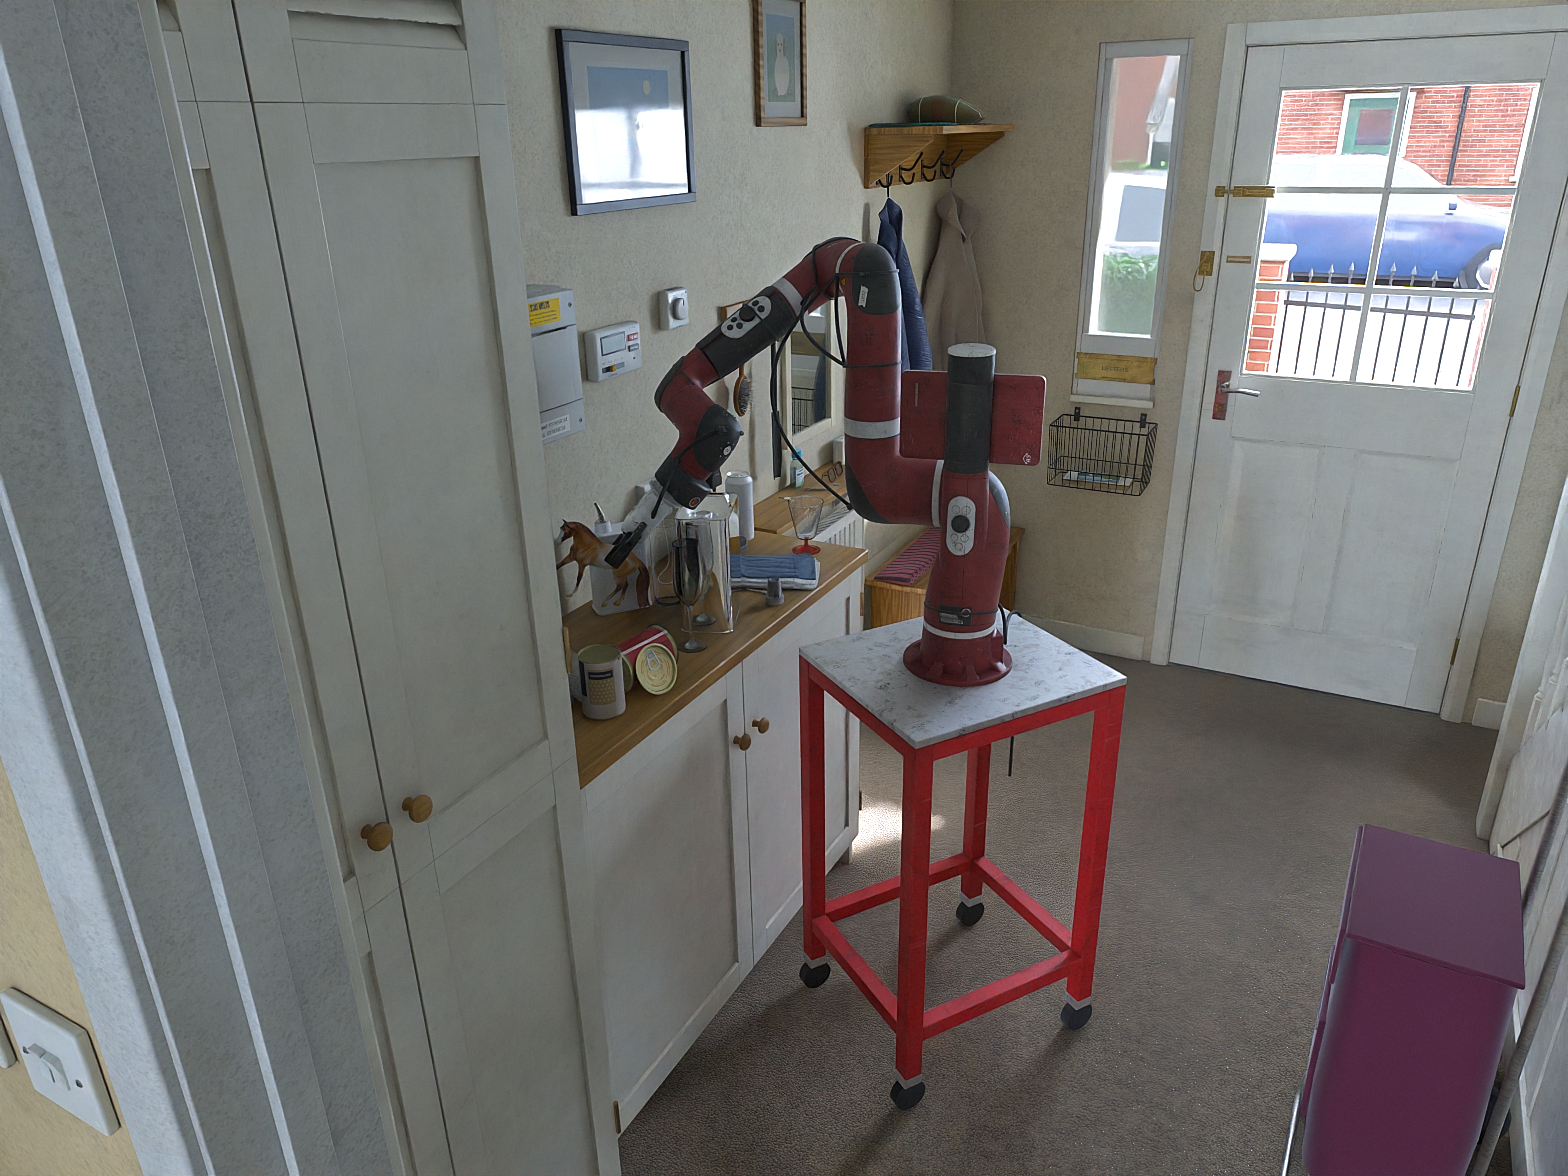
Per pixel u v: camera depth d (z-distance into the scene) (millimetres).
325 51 1061
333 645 1190
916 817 1920
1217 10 3203
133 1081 648
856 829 2882
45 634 535
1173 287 3522
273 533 1109
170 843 611
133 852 593
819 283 2071
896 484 2055
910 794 1912
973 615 2023
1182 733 3527
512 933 1568
